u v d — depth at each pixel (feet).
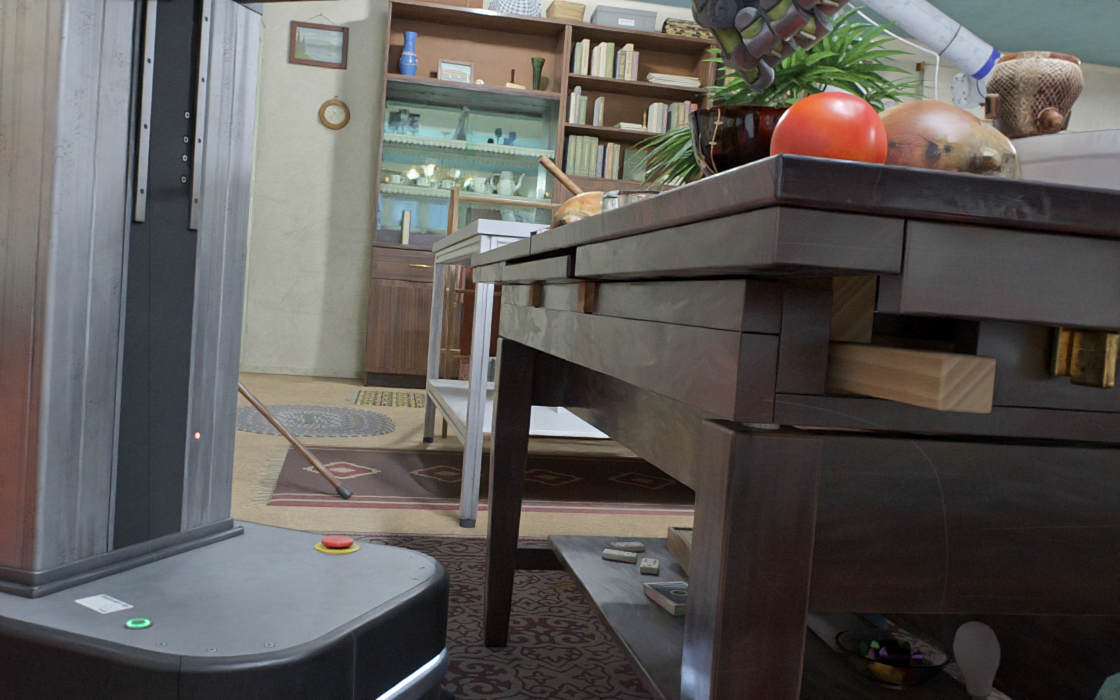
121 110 2.857
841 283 1.800
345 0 18.189
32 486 2.711
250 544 3.390
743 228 1.382
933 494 1.764
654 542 4.898
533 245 3.141
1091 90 21.235
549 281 3.095
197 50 3.129
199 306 3.248
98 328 2.848
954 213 1.295
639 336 2.293
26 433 2.716
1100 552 1.838
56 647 2.410
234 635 2.515
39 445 2.702
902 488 1.752
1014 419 1.774
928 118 1.677
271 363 18.352
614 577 4.211
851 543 1.740
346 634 2.604
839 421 1.710
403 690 2.922
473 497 7.289
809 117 1.546
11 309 2.723
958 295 1.325
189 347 3.218
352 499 7.916
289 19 18.023
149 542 3.111
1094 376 1.692
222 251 3.339
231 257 3.379
